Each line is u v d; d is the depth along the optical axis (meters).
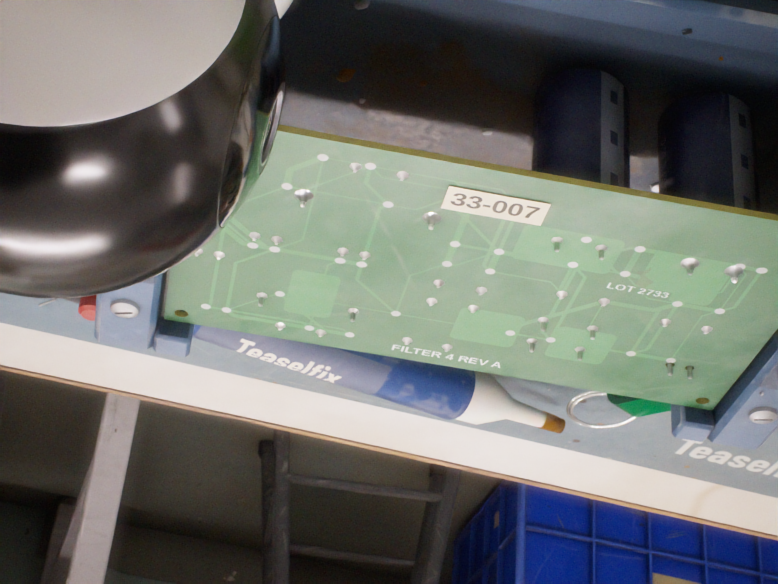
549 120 0.338
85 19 0.197
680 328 0.354
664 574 2.224
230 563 2.598
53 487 2.473
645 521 2.262
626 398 0.475
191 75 0.205
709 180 0.332
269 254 0.341
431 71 0.352
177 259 0.227
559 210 0.319
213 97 0.209
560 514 2.227
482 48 0.344
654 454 0.525
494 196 0.316
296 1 0.336
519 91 0.356
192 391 0.517
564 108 0.337
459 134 0.371
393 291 0.350
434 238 0.331
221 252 0.342
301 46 0.348
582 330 0.358
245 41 0.213
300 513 2.489
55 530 2.463
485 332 0.362
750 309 0.345
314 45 0.348
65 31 0.196
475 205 0.320
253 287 0.353
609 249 0.330
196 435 2.284
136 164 0.204
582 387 0.380
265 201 0.325
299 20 0.341
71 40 0.197
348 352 0.453
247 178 0.224
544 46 0.342
